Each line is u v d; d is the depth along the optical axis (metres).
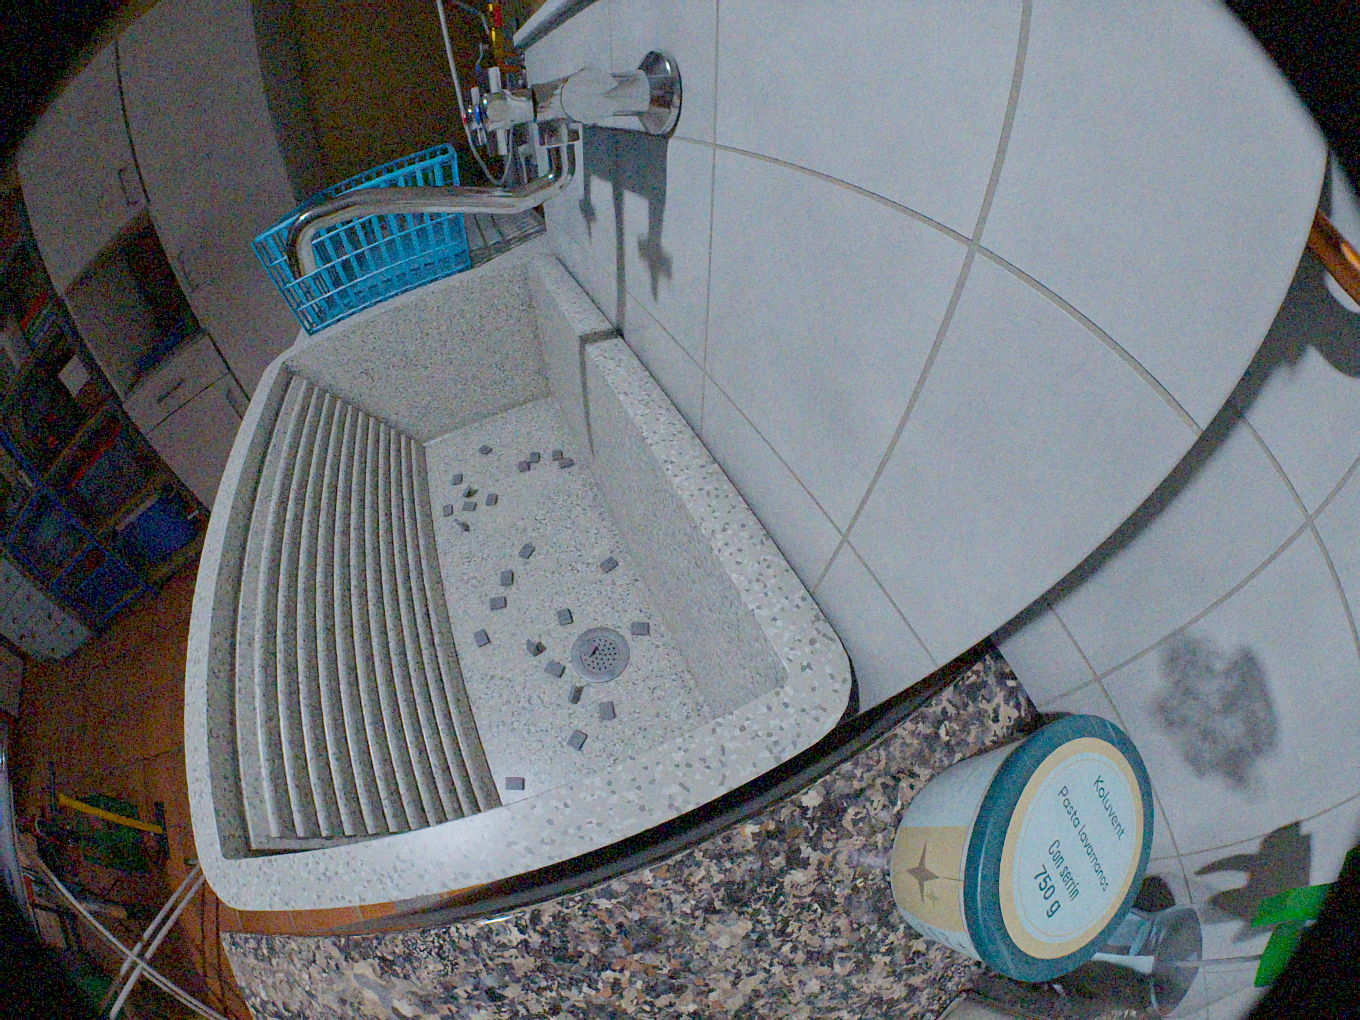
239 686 0.234
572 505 0.641
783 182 0.144
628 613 0.543
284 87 0.454
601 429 0.483
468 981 0.125
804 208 0.143
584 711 0.471
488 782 0.411
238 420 0.997
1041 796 0.109
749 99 0.130
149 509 0.961
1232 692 0.071
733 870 0.172
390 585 0.476
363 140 0.878
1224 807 0.058
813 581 0.258
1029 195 0.066
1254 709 0.056
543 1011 0.120
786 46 0.097
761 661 0.269
